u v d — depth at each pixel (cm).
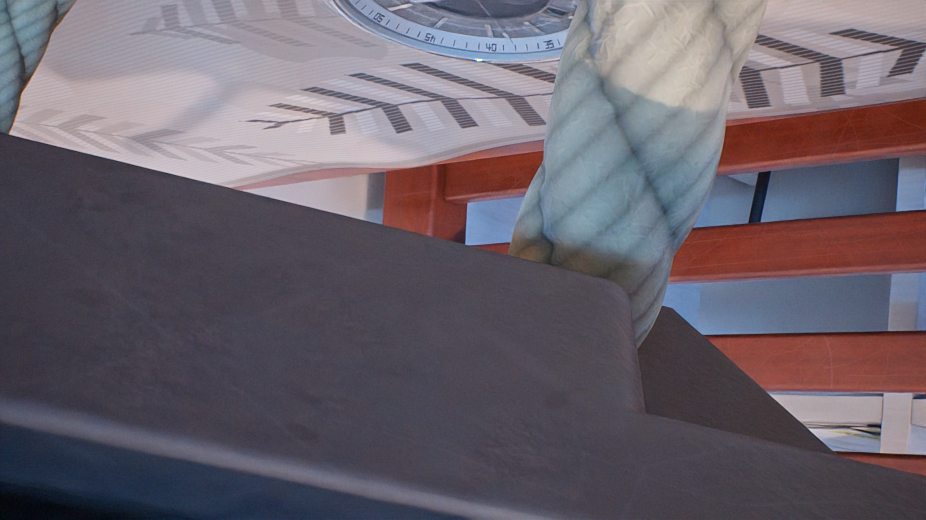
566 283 5.8
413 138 42.1
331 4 18.7
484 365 5.1
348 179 101.9
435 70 35.8
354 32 33.8
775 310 142.0
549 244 9.0
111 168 5.4
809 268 55.9
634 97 8.2
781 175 144.6
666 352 10.1
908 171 78.4
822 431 80.3
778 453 5.2
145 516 5.0
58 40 36.8
